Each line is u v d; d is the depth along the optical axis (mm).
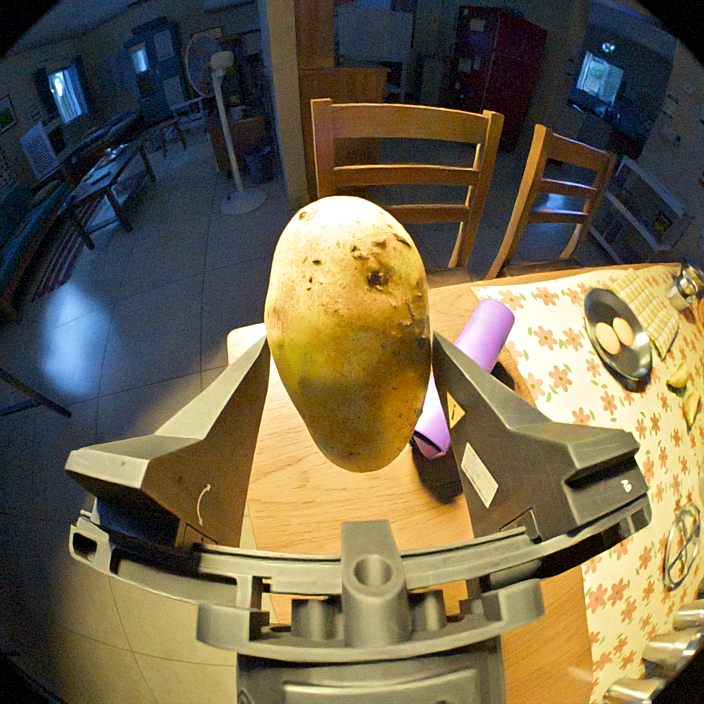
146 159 1830
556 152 531
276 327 100
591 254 1605
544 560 53
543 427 64
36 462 857
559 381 309
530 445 60
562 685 112
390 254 89
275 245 1496
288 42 766
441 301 364
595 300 376
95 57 1641
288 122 1158
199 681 506
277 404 297
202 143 2447
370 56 2444
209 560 53
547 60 1293
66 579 607
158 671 489
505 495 70
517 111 1913
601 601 168
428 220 690
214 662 572
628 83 1444
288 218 1616
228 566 53
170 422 71
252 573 52
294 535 236
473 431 87
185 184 1940
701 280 387
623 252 1427
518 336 340
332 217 87
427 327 103
